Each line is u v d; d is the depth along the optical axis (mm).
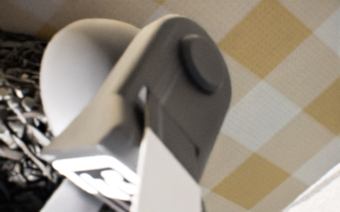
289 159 242
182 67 110
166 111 102
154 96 101
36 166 126
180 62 111
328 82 221
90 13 180
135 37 114
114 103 90
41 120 126
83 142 84
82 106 111
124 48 119
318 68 215
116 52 117
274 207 260
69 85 112
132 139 83
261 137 230
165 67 106
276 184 250
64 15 178
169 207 77
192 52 111
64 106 111
